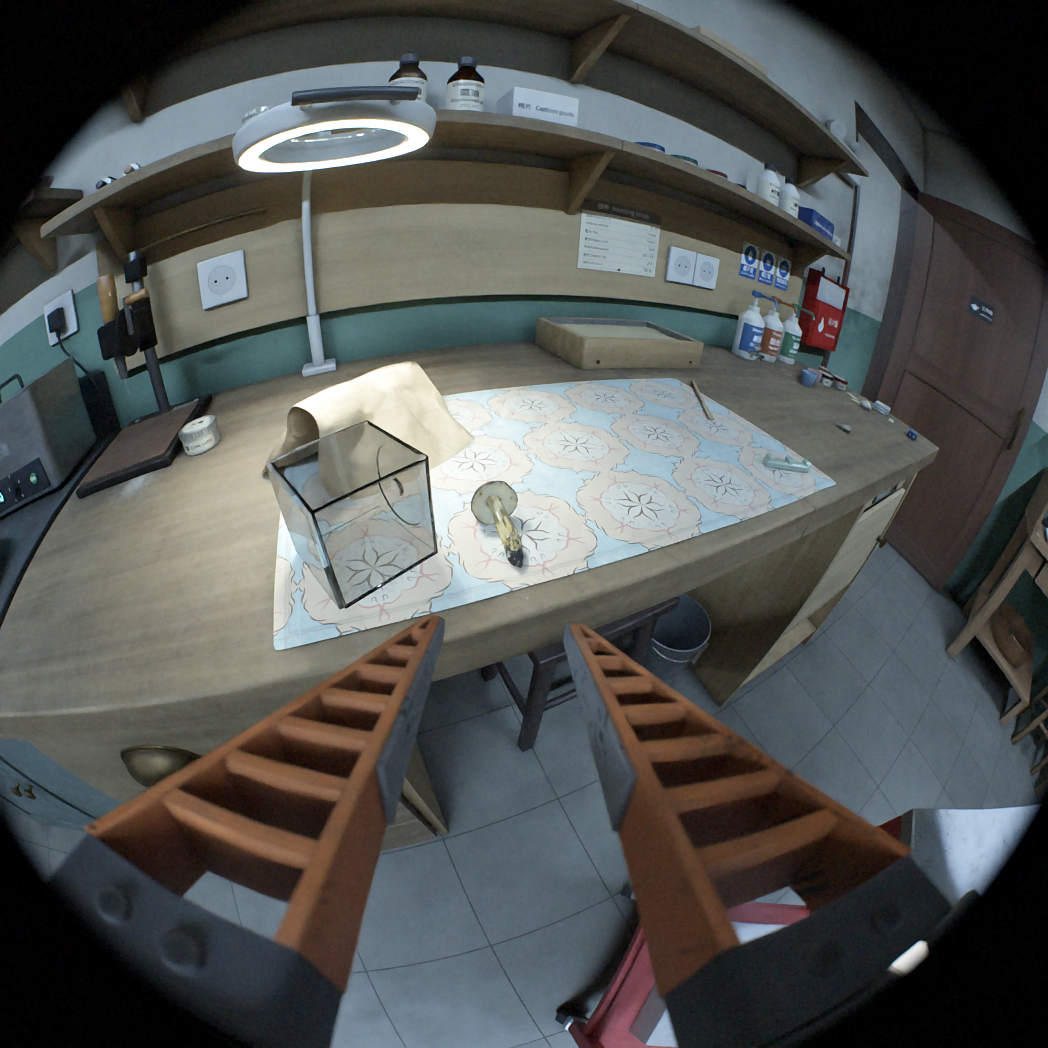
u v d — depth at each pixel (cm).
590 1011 39.2
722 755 5.2
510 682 96.4
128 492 32.5
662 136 53.6
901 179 75.8
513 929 58.1
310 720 5.2
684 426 47.5
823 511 37.2
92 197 15.8
